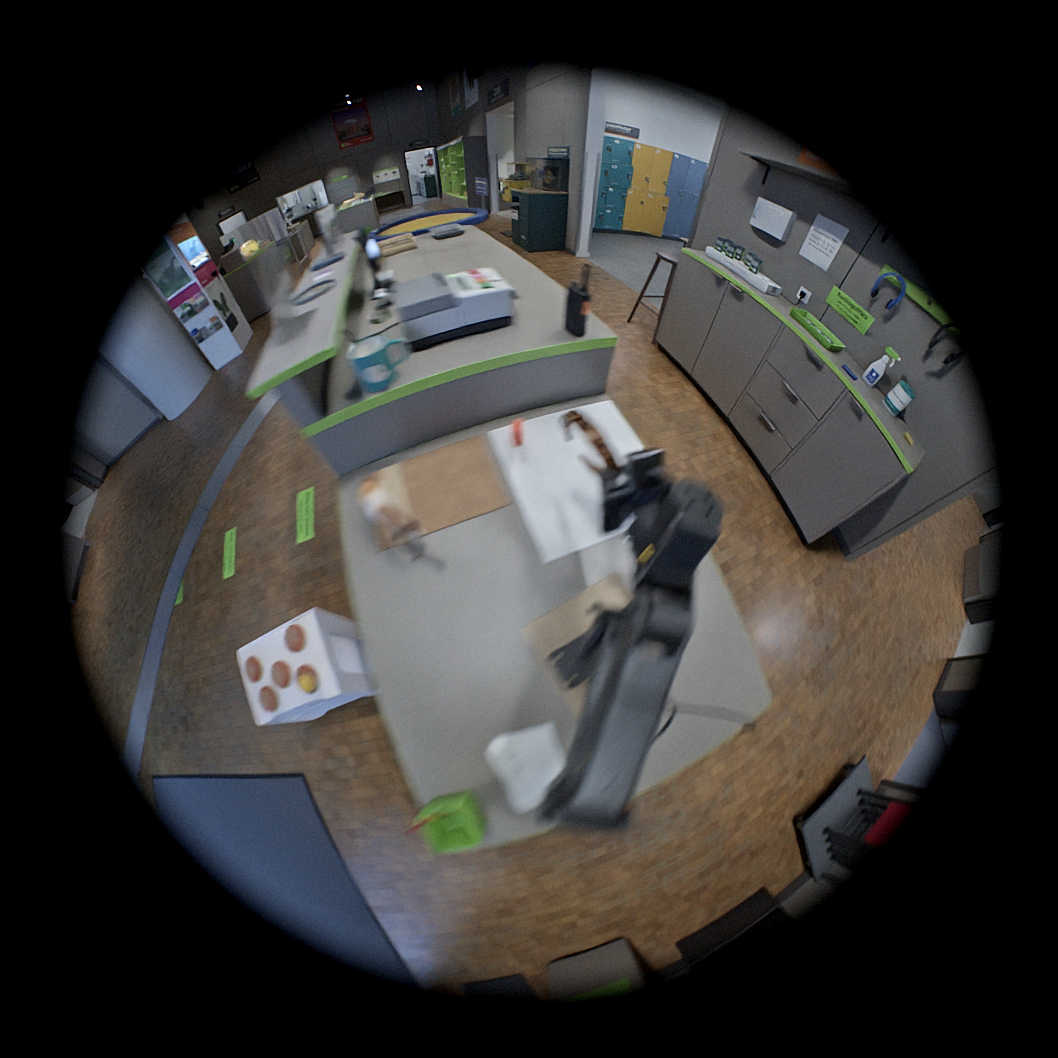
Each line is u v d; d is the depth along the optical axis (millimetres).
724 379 1619
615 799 229
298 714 929
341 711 1130
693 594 311
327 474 1628
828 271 801
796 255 914
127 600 1183
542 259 2930
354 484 710
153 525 1482
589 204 2318
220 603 1281
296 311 531
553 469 725
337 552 1438
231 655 1167
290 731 1052
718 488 1611
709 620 588
